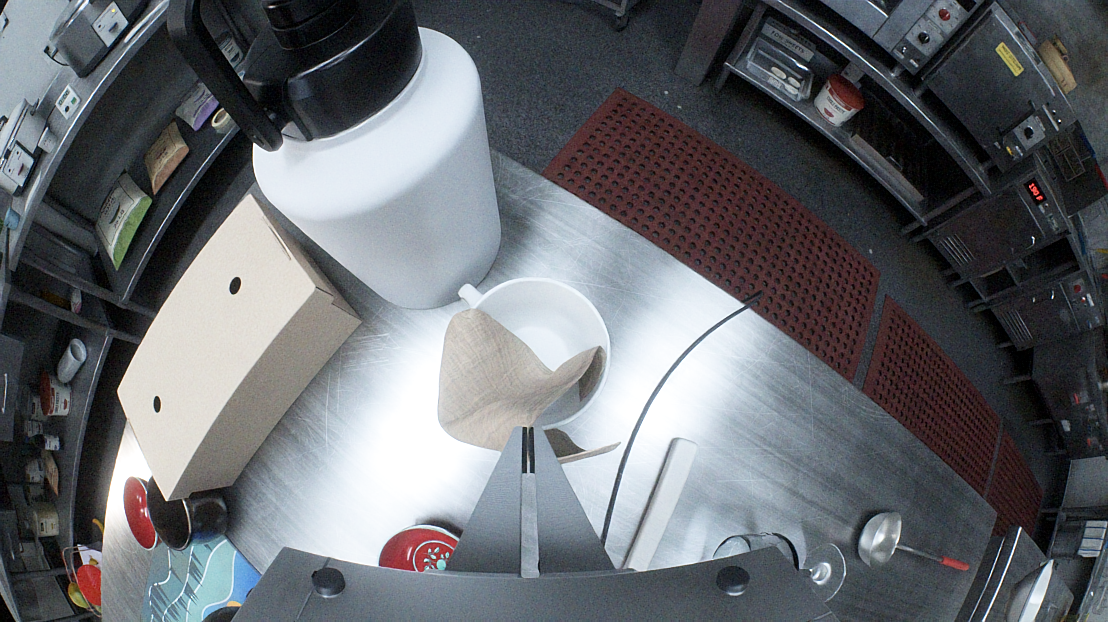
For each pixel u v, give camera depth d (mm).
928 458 392
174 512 245
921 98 1003
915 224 1427
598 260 413
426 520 329
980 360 1450
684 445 359
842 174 1599
